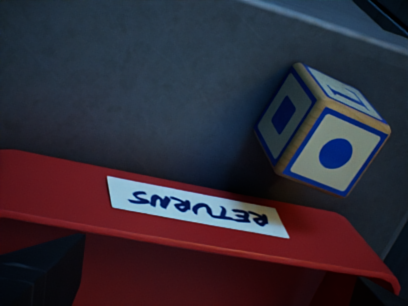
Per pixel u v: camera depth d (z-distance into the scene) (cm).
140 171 29.1
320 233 29.2
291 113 26.4
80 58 26.1
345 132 25.8
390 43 28.5
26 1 24.6
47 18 25.1
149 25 26.0
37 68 26.0
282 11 26.8
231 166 29.8
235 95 28.2
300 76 26.8
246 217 28.0
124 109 27.5
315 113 25.2
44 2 24.8
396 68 29.0
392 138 30.7
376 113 26.9
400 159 31.4
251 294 33.3
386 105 29.8
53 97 26.7
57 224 23.5
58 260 11.1
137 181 28.0
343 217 31.7
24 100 26.5
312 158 26.1
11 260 10.7
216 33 26.7
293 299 34.0
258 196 30.9
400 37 30.2
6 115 26.7
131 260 30.9
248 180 30.3
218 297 33.0
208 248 25.3
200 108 28.1
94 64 26.3
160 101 27.6
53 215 23.7
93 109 27.3
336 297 32.0
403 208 32.9
